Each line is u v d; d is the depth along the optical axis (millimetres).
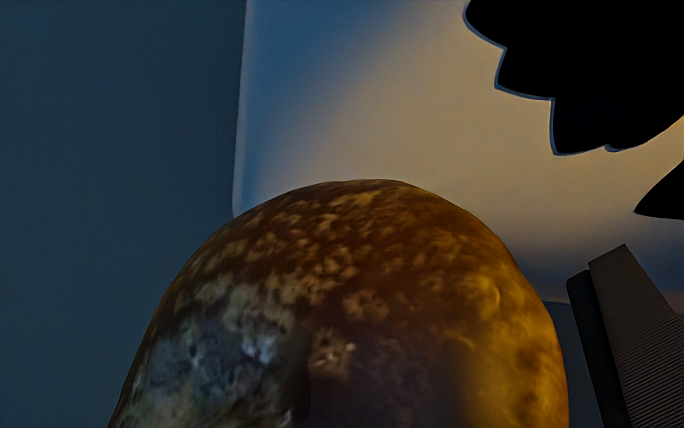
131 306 215
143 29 198
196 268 87
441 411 74
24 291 213
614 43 152
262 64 162
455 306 76
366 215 82
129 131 204
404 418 74
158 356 86
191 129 204
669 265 169
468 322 76
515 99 155
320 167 163
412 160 160
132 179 207
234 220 89
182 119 204
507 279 78
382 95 157
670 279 171
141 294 214
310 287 78
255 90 164
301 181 164
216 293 83
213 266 85
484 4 151
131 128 204
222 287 83
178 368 84
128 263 212
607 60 153
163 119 203
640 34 151
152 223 210
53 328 216
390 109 158
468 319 76
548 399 76
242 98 166
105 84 201
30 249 210
